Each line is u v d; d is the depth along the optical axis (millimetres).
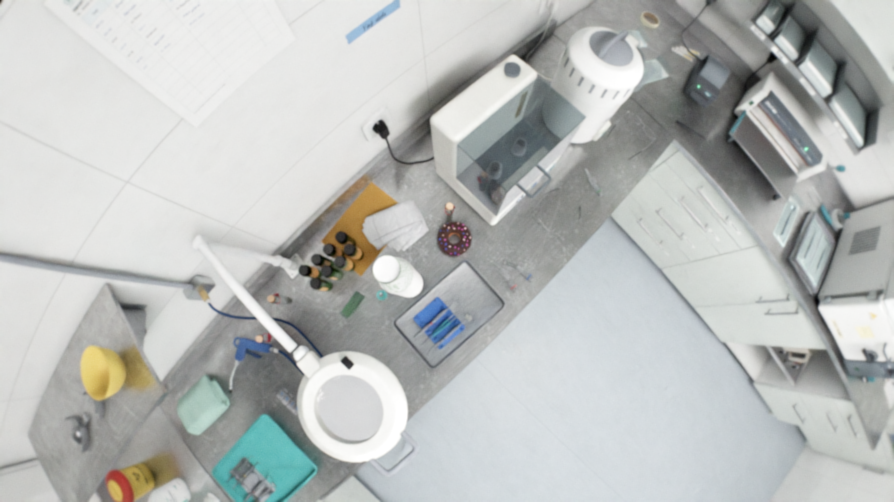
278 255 905
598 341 1805
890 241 663
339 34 509
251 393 910
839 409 1016
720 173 1014
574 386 1768
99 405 402
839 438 1217
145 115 342
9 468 337
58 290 364
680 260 1548
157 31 272
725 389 1741
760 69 986
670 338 1800
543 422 1738
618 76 700
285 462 875
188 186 498
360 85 662
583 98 789
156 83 321
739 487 1623
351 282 962
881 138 664
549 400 1757
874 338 683
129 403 419
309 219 919
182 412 856
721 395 1736
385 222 954
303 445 887
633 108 1050
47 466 385
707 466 1663
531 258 970
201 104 404
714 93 966
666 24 1122
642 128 1022
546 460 1703
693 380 1757
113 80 270
